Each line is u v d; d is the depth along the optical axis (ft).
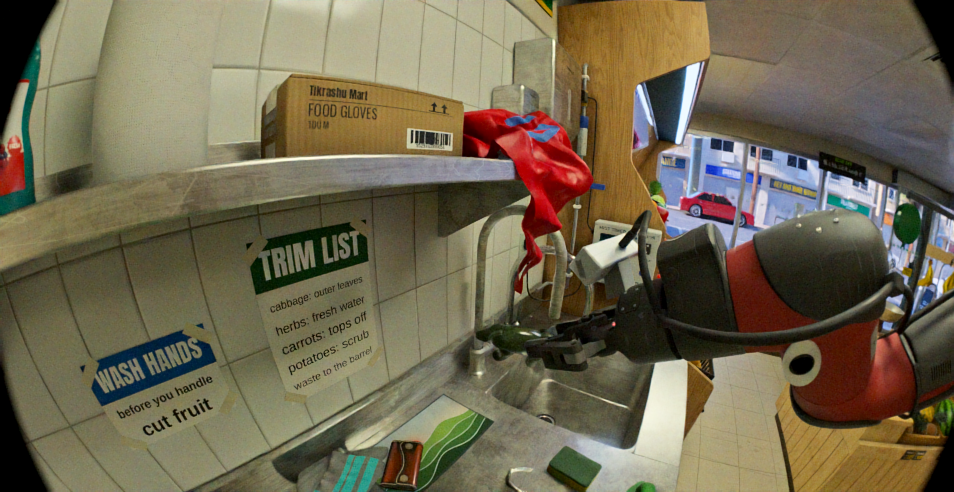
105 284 0.477
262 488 1.046
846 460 1.331
